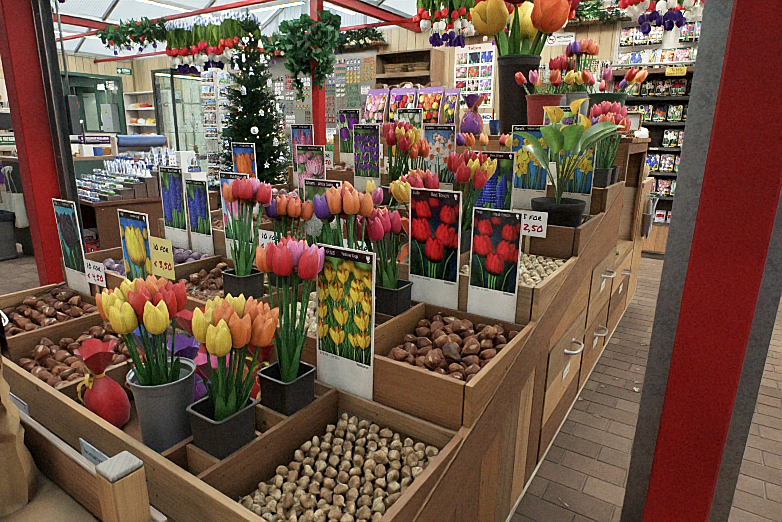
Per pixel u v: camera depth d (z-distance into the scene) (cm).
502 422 115.9
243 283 141.4
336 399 114.5
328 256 110.0
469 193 157.3
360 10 488.4
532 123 246.8
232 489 90.8
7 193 436.1
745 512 154.9
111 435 95.8
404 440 108.6
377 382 109.4
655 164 471.4
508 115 271.1
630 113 251.6
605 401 219.3
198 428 90.9
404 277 149.7
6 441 71.0
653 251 474.9
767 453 184.1
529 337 125.7
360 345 109.6
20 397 121.3
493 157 167.3
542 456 162.6
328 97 684.0
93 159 466.0
